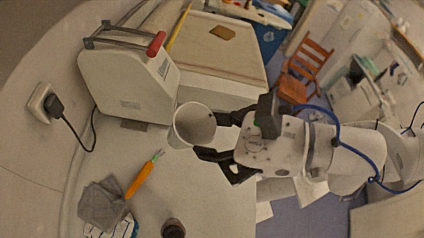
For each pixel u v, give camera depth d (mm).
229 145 587
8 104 136
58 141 322
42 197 236
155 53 324
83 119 448
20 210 143
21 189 164
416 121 844
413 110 899
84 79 370
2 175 112
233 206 480
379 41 1295
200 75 586
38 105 200
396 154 162
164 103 453
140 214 409
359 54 1618
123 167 466
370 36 1308
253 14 1181
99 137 492
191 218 437
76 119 406
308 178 537
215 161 253
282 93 1491
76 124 409
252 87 614
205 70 604
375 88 1278
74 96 376
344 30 1631
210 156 251
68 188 348
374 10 987
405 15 687
